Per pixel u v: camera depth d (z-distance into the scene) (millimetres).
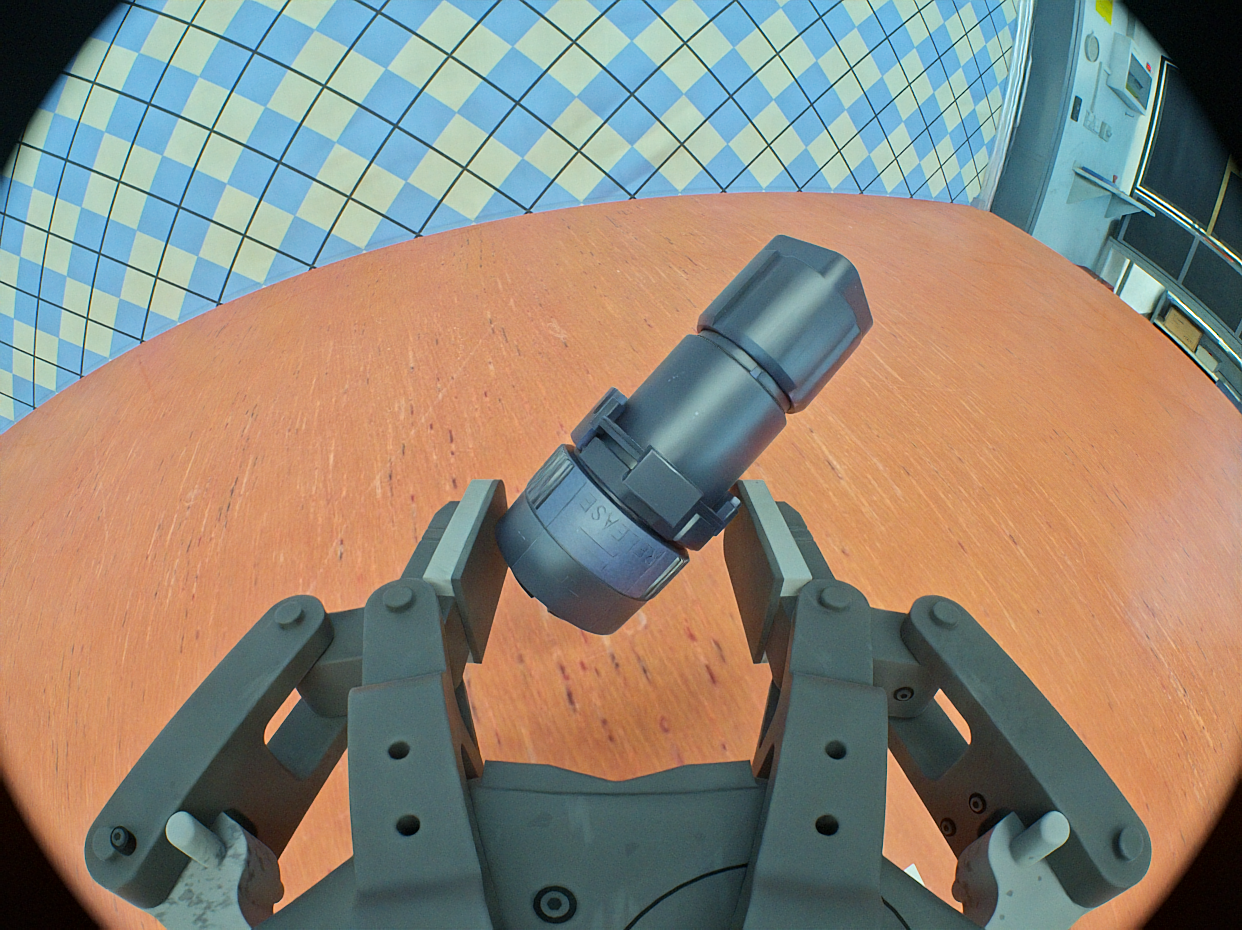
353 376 261
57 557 164
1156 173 1084
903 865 99
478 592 87
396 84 302
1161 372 297
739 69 384
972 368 266
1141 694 115
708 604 165
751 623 90
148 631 145
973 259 413
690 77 381
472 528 89
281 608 64
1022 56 378
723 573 173
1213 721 90
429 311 309
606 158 425
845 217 458
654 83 377
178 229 293
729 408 85
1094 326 341
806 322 82
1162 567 155
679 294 314
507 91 344
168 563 170
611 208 446
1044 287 390
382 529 187
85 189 204
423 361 267
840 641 63
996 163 532
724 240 385
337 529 187
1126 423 235
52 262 221
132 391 278
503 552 91
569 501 87
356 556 178
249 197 313
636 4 310
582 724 138
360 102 301
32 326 240
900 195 560
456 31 285
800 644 63
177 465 215
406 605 68
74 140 164
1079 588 156
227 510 193
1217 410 263
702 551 180
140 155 223
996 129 498
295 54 241
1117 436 225
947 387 250
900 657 65
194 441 229
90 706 114
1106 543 170
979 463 208
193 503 196
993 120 485
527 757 130
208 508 194
